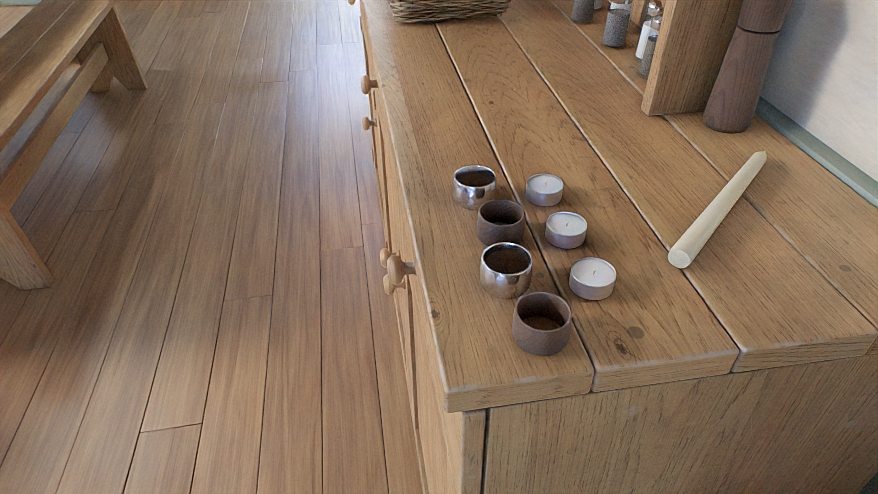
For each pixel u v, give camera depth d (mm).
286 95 2876
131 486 1331
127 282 1850
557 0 1128
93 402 1505
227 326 1701
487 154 692
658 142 711
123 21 3679
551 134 728
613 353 459
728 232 575
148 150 2473
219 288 1825
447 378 441
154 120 2678
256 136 2564
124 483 1337
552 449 508
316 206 2159
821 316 489
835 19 664
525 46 951
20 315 1743
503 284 494
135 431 1439
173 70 3107
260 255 1947
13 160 1952
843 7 653
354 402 1496
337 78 3027
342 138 2548
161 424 1454
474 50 940
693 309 495
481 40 973
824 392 521
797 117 733
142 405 1496
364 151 2463
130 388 1537
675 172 659
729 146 702
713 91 720
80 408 1494
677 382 475
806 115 719
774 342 467
